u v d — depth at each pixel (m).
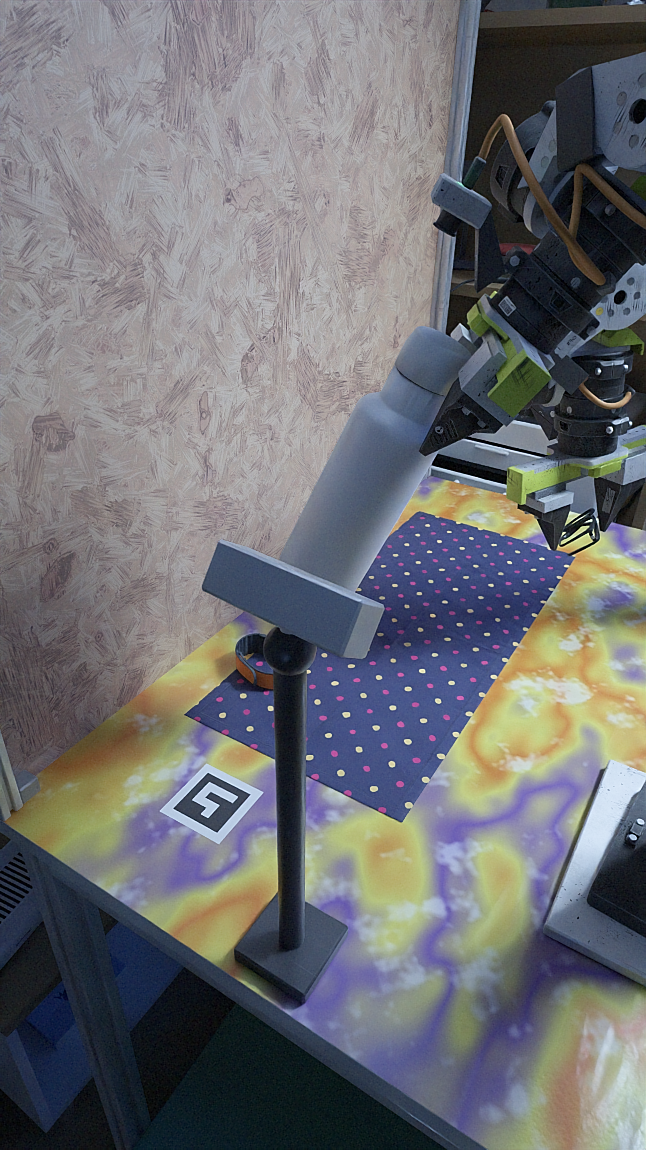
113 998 0.792
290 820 0.434
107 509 0.628
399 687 0.761
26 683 0.609
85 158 0.508
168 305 0.617
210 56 0.575
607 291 0.463
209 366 0.686
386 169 0.848
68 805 0.624
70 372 0.551
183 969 1.381
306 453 0.888
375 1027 0.476
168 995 1.340
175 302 0.623
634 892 0.533
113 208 0.540
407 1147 0.955
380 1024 0.478
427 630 0.847
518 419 1.223
